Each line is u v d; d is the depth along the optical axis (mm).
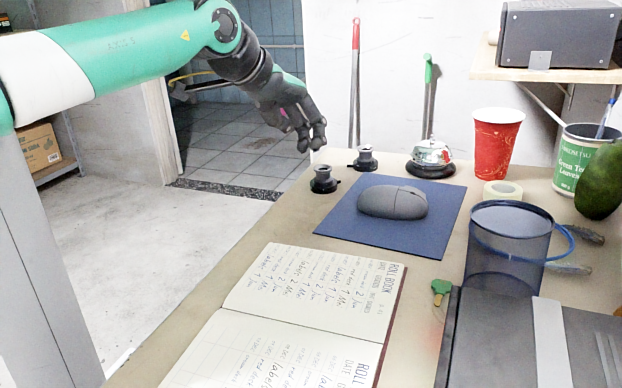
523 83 1632
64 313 658
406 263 554
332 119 1991
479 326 391
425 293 502
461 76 1704
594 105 1131
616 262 532
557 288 496
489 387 335
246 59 561
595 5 912
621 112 895
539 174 755
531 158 1737
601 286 495
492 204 484
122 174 2684
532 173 760
